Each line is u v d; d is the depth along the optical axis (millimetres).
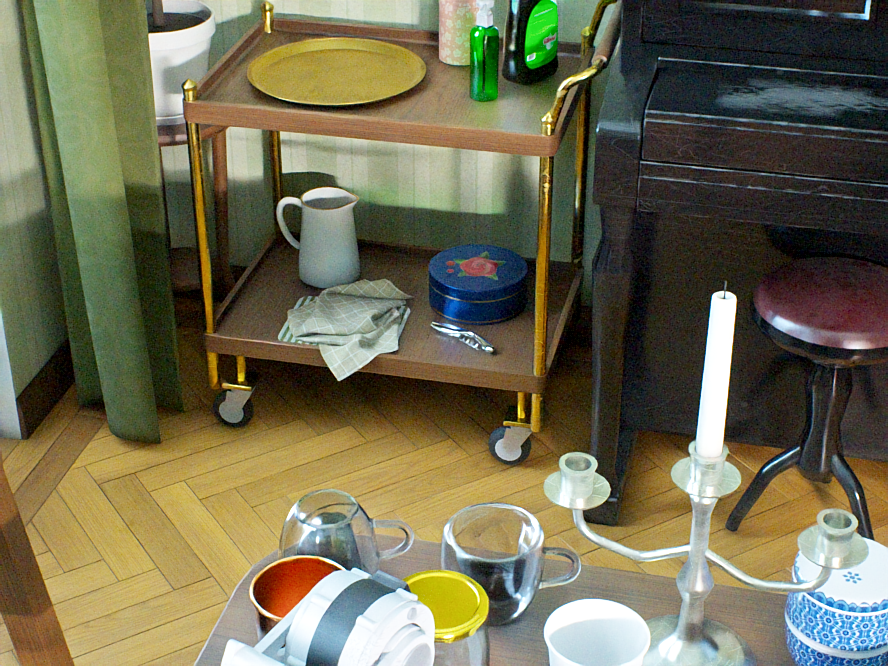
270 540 2801
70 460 3009
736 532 2819
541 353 2822
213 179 3199
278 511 2873
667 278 2824
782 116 2395
